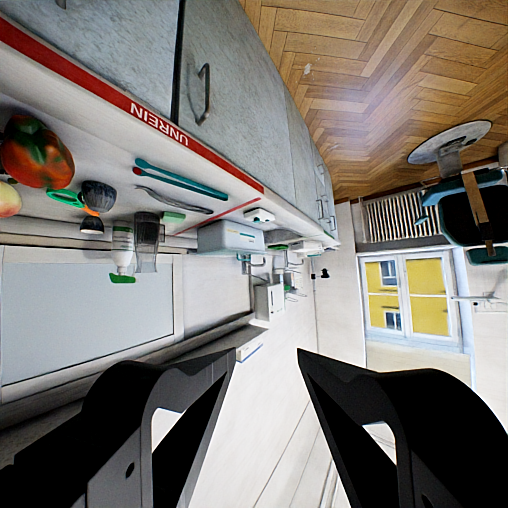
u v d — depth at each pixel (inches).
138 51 8.41
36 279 17.72
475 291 59.24
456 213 43.06
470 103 35.99
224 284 43.69
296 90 34.65
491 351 54.84
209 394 2.78
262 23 23.54
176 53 11.41
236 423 41.39
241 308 48.12
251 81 19.06
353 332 89.37
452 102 36.12
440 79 31.14
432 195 50.04
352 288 90.99
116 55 7.49
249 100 18.13
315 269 106.12
